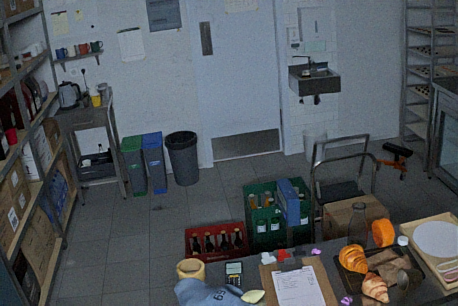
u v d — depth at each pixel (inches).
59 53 136.51
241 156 171.20
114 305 103.07
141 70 148.39
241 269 59.16
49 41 138.67
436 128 130.33
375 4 149.45
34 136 117.27
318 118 165.81
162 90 152.57
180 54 147.28
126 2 137.60
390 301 50.69
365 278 53.88
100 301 104.65
